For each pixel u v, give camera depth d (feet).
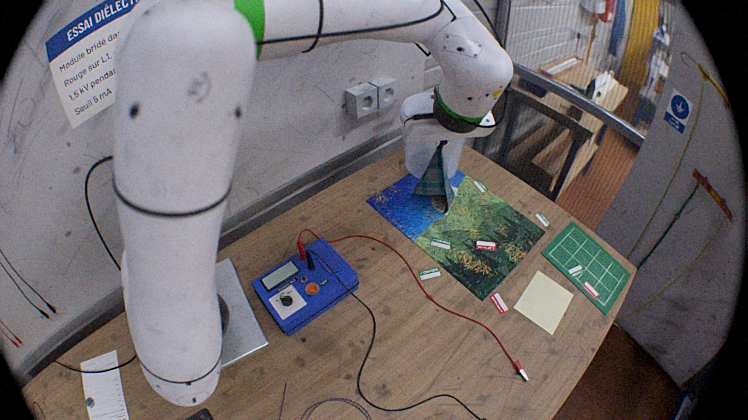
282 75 2.236
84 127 1.446
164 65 0.499
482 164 3.226
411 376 1.918
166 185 0.647
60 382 1.655
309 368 1.975
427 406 1.779
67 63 1.132
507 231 2.636
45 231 1.509
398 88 3.093
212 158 0.689
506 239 2.582
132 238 0.731
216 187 0.758
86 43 1.162
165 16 0.468
